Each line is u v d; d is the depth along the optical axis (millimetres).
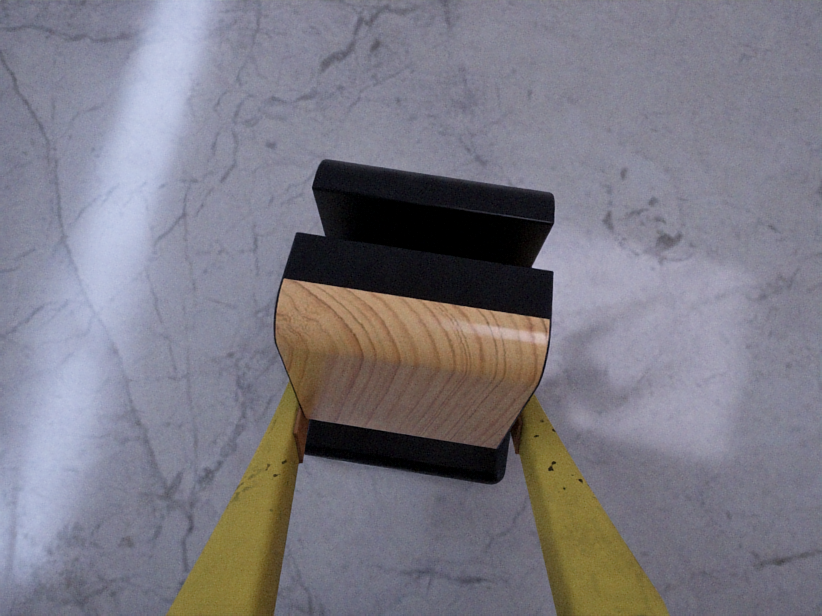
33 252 236
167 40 246
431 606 219
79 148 241
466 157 240
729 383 228
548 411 227
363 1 248
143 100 243
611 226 236
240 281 234
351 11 248
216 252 235
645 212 237
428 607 219
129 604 219
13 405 228
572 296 233
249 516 129
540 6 248
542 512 134
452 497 224
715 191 238
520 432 156
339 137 241
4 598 220
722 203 237
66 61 245
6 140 241
